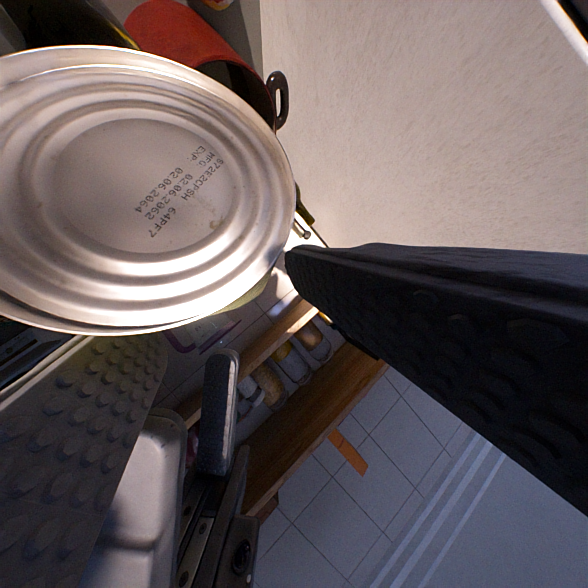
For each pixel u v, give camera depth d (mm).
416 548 605
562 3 109
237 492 106
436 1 140
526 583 463
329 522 604
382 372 437
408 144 231
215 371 105
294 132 390
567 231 168
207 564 74
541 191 165
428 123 200
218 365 106
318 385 563
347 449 464
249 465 465
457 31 143
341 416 407
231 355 109
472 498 634
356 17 185
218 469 105
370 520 630
